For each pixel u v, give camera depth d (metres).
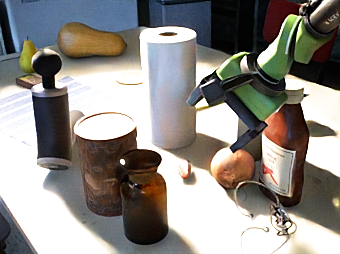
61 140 0.754
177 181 0.760
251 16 3.577
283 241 0.617
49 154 0.749
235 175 0.690
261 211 0.678
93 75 1.260
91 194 0.667
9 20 2.478
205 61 1.343
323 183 0.741
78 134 0.625
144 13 3.695
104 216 0.677
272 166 0.673
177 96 0.807
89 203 0.684
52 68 0.715
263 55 0.541
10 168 0.815
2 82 1.230
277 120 0.641
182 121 0.836
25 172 0.800
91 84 1.195
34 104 0.734
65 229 0.654
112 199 0.660
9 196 0.734
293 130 0.623
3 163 0.832
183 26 2.929
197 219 0.666
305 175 0.765
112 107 1.050
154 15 3.035
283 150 0.639
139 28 1.738
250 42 4.033
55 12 2.605
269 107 0.548
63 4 2.618
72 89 1.163
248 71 0.541
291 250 0.600
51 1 2.565
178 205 0.698
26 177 0.785
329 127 0.925
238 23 3.513
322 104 1.031
